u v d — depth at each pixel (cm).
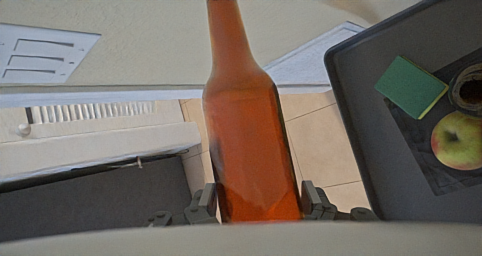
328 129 147.1
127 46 49.1
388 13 68.5
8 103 53.5
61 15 36.5
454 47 41.4
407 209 48.1
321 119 148.8
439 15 42.0
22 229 145.7
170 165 214.1
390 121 48.1
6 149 130.8
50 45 40.8
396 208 49.2
